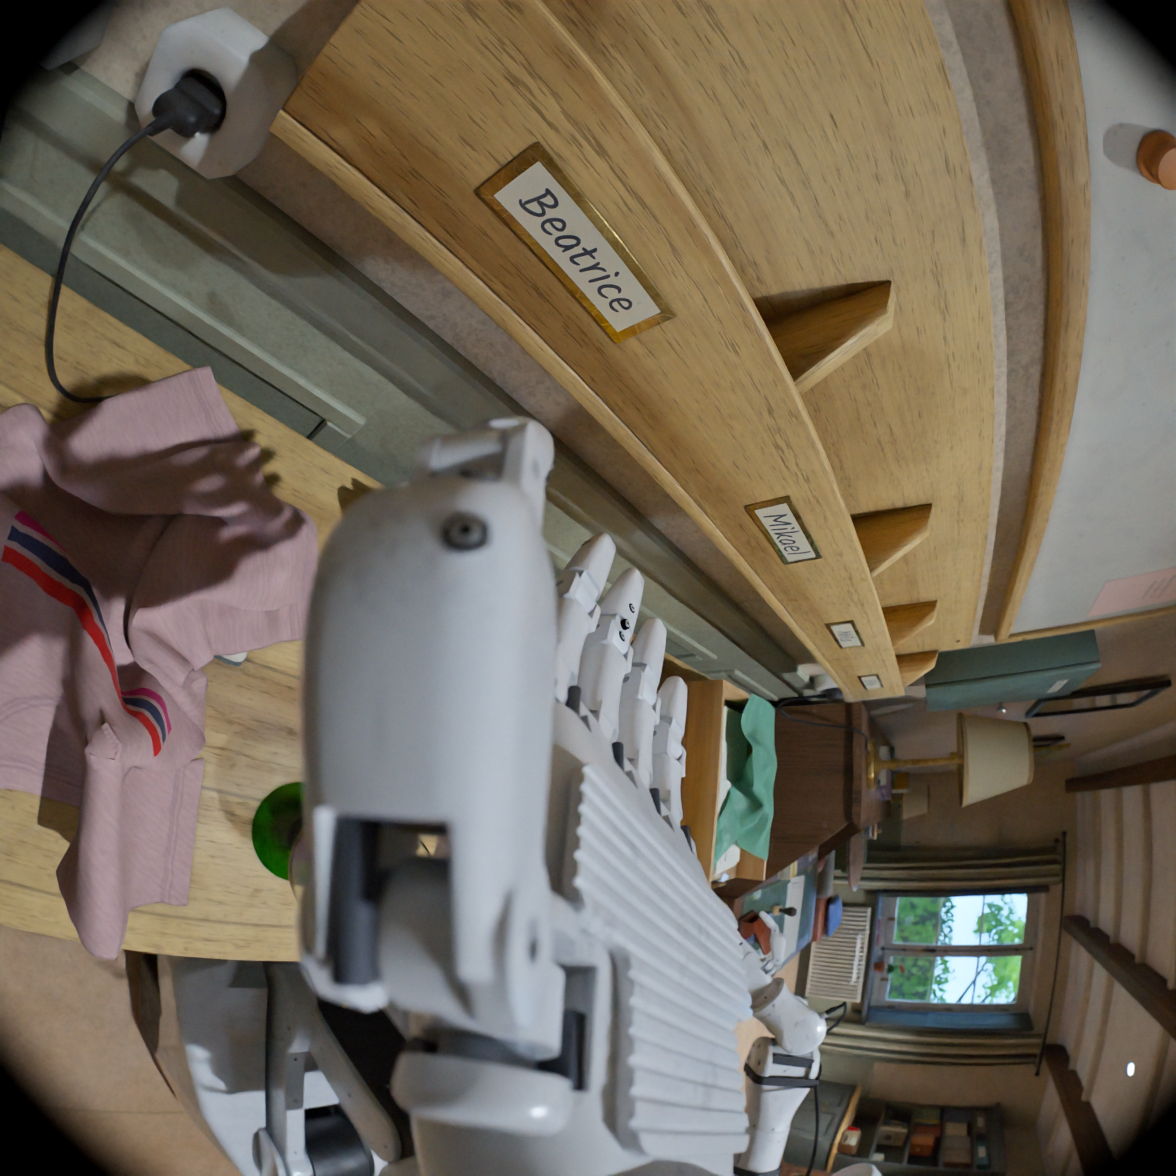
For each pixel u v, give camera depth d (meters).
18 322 0.166
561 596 0.134
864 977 3.463
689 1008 0.060
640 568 0.622
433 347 0.307
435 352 0.309
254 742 0.311
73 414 0.214
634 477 0.448
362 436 0.424
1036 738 1.733
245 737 0.306
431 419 0.397
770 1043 0.516
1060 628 0.593
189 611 0.254
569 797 0.071
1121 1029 1.234
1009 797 3.414
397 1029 0.539
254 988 0.499
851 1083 2.938
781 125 0.154
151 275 0.233
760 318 0.194
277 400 0.377
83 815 0.141
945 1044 2.583
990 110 0.119
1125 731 1.720
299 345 0.317
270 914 0.282
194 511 0.252
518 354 0.325
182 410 0.284
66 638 0.189
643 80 0.144
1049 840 3.003
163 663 0.225
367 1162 0.434
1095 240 0.144
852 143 0.153
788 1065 0.481
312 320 0.295
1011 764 0.845
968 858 3.288
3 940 0.328
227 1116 0.356
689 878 0.087
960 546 0.447
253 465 0.325
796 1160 2.127
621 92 0.151
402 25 0.084
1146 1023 1.011
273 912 0.284
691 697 0.747
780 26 0.111
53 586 0.188
